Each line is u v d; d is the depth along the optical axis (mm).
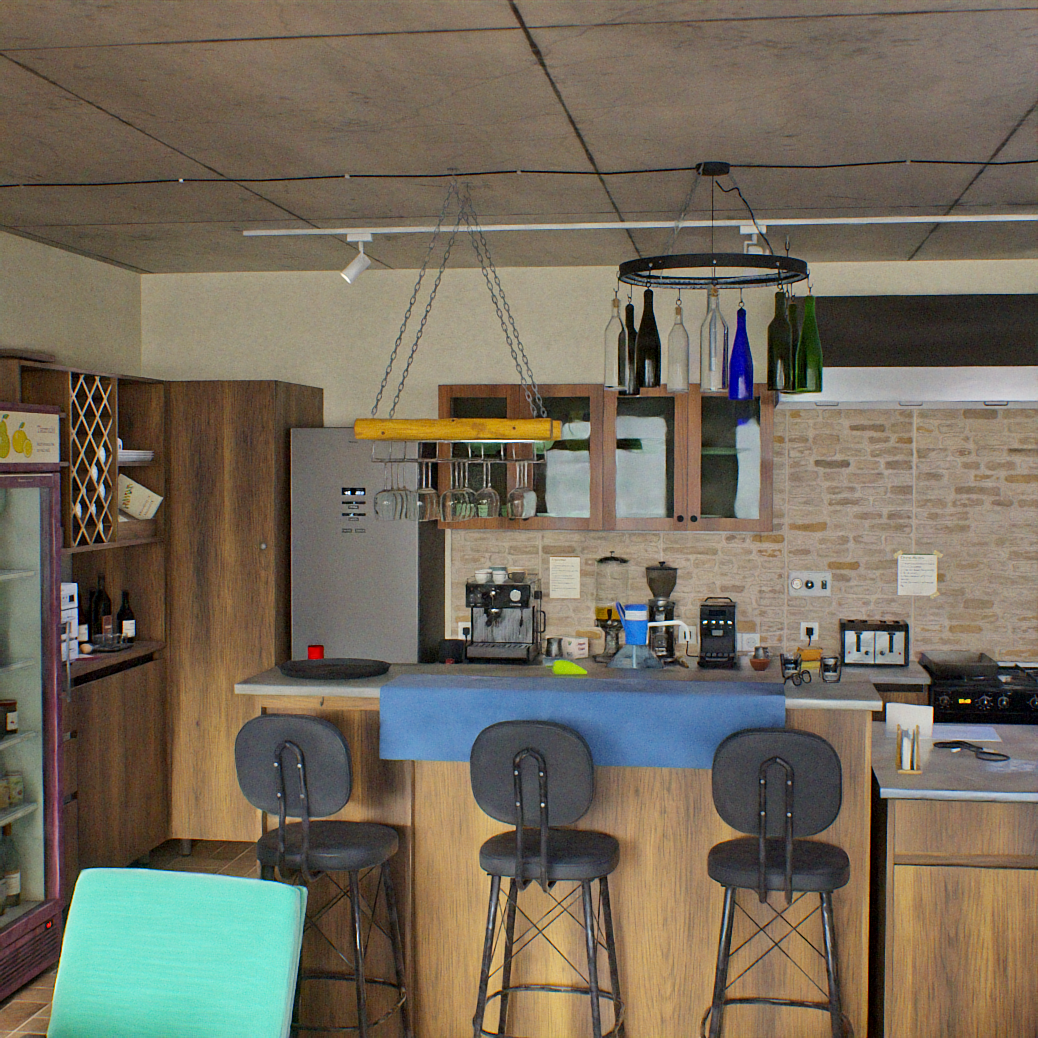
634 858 4511
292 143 4548
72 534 5939
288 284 7628
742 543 7334
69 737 5969
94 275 7188
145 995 3332
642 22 3284
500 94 3935
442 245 6698
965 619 7188
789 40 3420
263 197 5482
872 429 7219
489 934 4182
